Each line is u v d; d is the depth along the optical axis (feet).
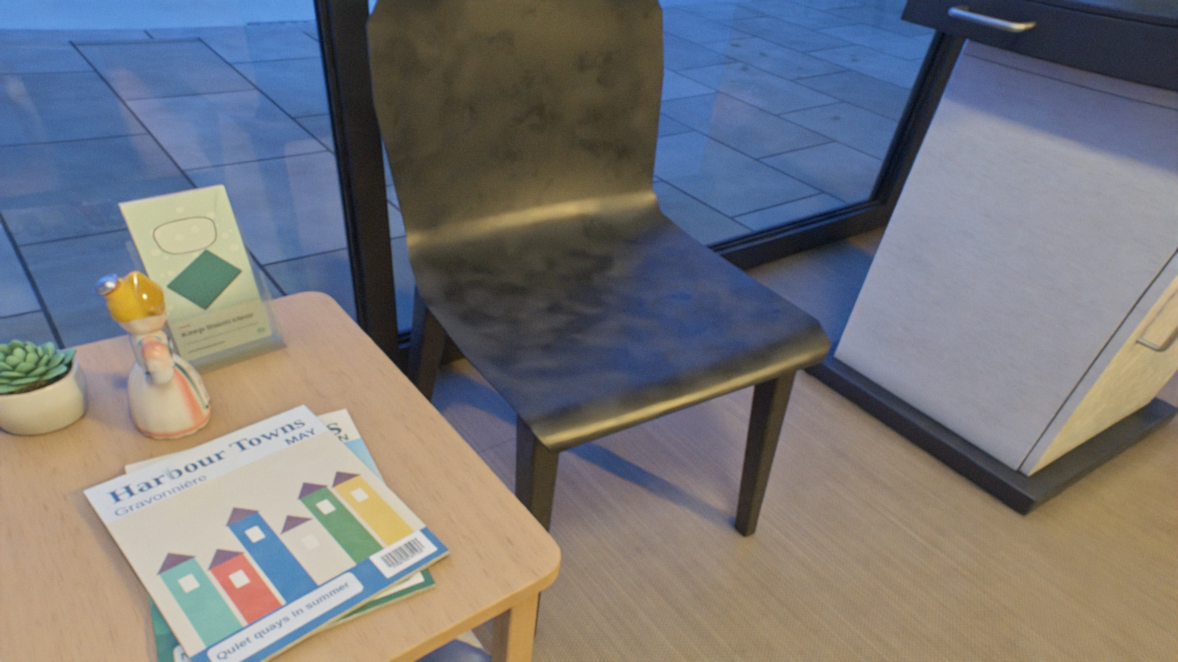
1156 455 5.171
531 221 3.855
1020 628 3.982
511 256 3.745
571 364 3.108
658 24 3.699
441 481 2.687
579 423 2.841
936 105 6.874
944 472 4.846
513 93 3.576
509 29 3.437
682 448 4.803
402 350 4.981
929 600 4.059
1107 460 5.006
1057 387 4.320
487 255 3.704
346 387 3.047
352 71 3.751
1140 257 3.804
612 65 3.728
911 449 4.992
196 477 2.574
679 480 4.579
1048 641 3.942
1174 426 5.437
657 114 3.912
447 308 3.326
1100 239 3.908
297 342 3.255
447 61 3.330
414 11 3.151
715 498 4.489
